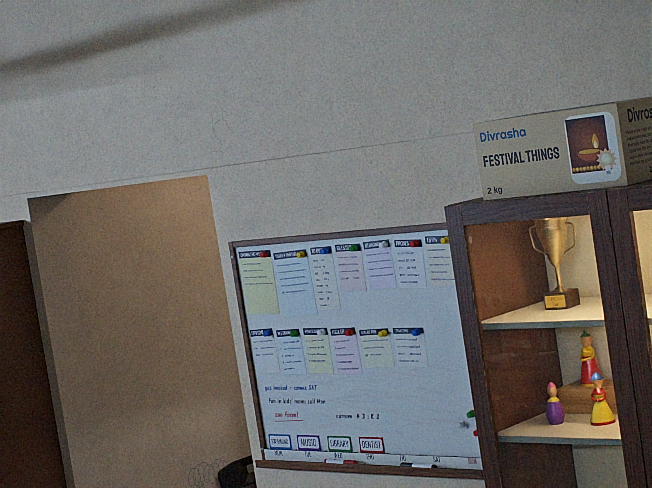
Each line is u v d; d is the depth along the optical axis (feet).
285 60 16.135
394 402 15.886
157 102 17.535
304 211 16.354
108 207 20.621
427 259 15.297
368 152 15.641
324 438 16.630
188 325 21.522
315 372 16.557
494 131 13.169
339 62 15.650
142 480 20.766
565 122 12.729
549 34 13.954
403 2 14.992
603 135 12.530
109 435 20.200
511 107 14.352
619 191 12.251
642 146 12.691
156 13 17.315
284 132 16.306
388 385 15.903
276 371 16.948
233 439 22.010
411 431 15.795
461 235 13.358
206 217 21.886
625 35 13.444
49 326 19.610
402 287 15.566
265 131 16.487
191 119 17.211
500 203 13.032
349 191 15.892
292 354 16.744
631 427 12.523
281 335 16.810
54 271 19.716
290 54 16.075
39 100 18.934
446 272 15.165
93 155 18.422
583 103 13.832
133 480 20.655
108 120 18.142
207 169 17.229
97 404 20.088
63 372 19.725
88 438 19.950
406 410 15.795
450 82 14.770
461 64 14.651
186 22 17.021
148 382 20.942
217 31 16.726
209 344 21.785
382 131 15.420
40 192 19.276
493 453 13.502
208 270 21.854
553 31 13.921
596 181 12.634
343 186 15.935
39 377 19.653
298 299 16.554
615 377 12.549
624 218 12.259
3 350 19.283
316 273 16.320
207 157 17.137
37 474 19.543
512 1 14.161
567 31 13.825
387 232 15.545
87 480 19.899
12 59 19.158
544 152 12.896
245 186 16.877
